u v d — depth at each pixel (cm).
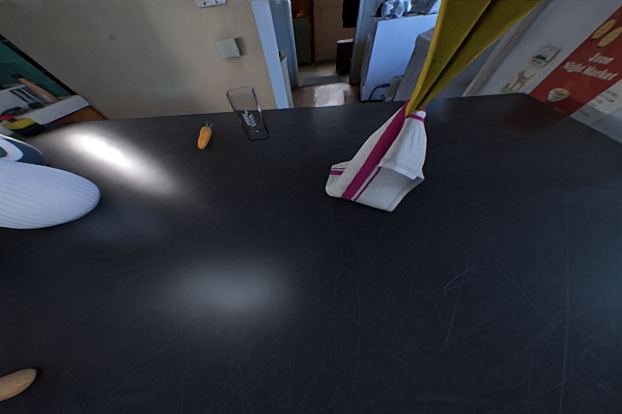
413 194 29.4
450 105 48.3
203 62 77.8
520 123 39.4
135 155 48.8
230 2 59.7
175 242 28.2
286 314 20.1
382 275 21.7
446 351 16.7
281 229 27.7
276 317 20.0
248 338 19.0
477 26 8.7
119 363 18.7
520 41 60.0
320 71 381.2
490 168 31.4
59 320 22.3
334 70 374.8
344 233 26.0
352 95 273.5
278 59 90.4
